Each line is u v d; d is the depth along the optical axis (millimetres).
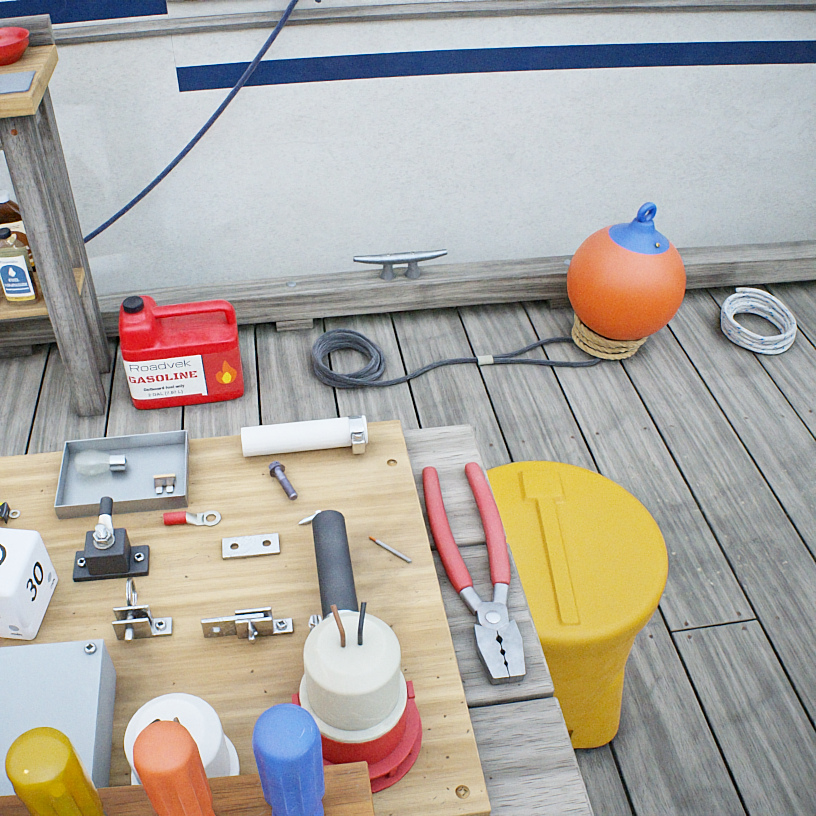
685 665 1583
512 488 1391
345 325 2395
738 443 2016
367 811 442
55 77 2204
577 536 1313
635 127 2491
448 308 2445
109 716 576
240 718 587
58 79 2208
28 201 1739
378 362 2233
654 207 2047
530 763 576
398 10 2179
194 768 380
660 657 1595
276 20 2158
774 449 1998
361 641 503
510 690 618
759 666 1571
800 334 2332
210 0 2125
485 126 2442
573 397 2154
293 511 729
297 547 700
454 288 2345
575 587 1242
